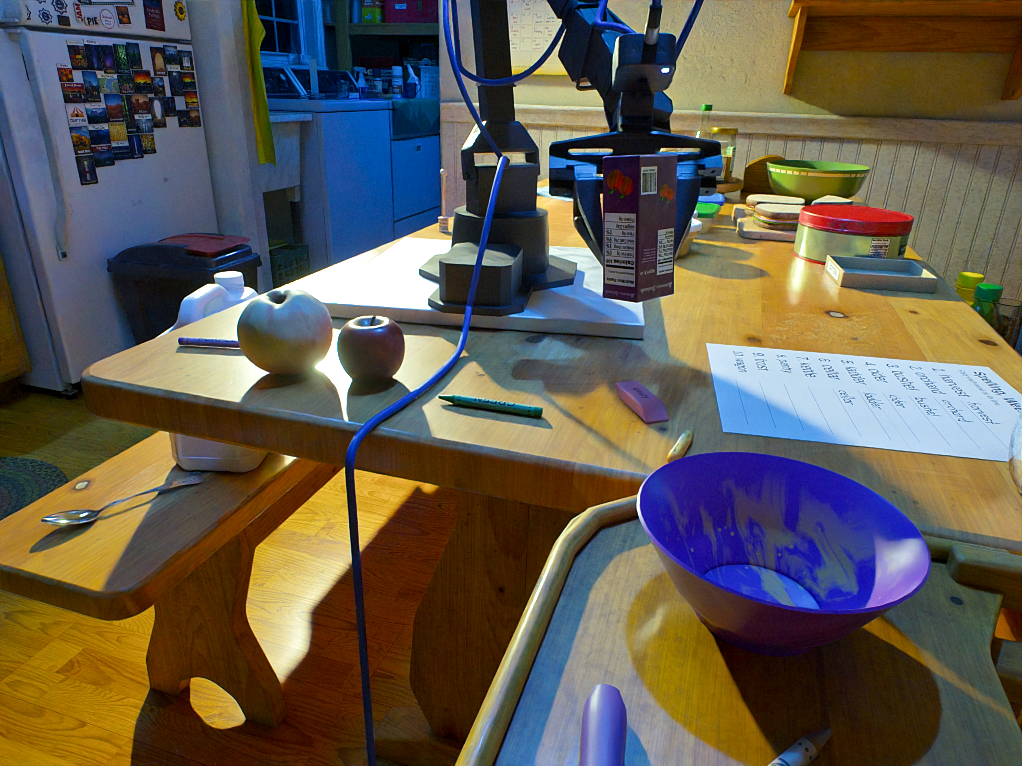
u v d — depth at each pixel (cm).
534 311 78.2
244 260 232.5
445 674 102.2
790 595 37.0
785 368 68.8
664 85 56.9
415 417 56.7
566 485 50.8
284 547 162.0
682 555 37.8
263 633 136.7
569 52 71.4
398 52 551.8
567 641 34.1
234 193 274.5
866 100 198.3
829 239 109.8
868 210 116.7
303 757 111.8
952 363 71.5
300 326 61.0
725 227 140.4
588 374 66.2
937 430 56.8
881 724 30.0
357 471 194.5
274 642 134.5
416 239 112.9
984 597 37.9
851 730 29.7
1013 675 35.1
